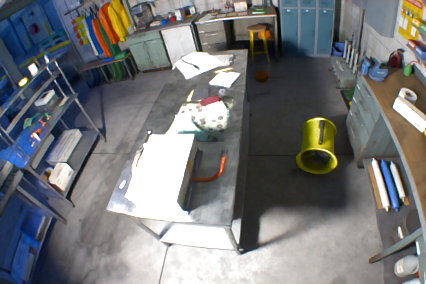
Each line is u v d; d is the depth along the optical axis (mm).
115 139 2851
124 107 3356
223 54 2074
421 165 898
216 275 1527
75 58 4497
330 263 1407
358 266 1319
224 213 988
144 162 1088
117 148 2719
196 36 3401
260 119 2624
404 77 1441
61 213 2125
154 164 1068
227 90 1635
